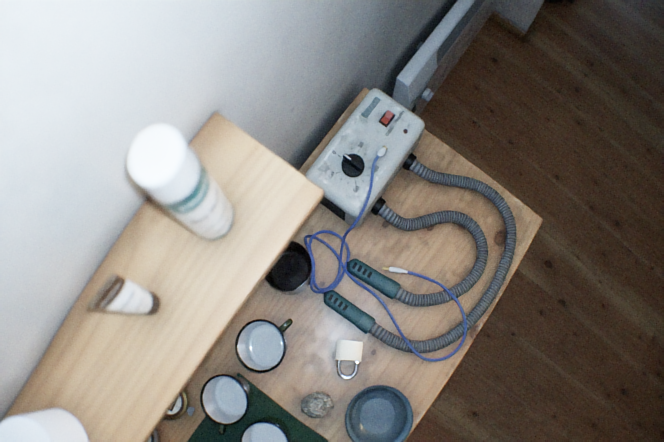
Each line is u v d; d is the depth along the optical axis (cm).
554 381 153.4
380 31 90.7
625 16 192.2
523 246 90.0
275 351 85.3
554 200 169.3
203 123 53.9
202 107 51.4
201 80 47.7
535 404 151.6
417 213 91.6
